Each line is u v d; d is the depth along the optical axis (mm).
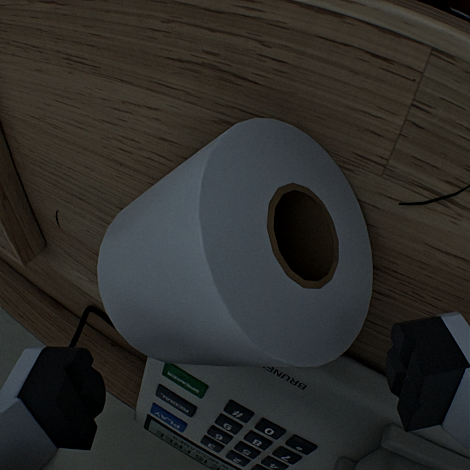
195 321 85
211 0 100
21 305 406
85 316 356
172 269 85
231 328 78
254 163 91
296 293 89
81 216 233
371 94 96
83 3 121
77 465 308
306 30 93
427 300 134
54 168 212
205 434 245
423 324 66
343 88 100
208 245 76
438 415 60
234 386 198
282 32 97
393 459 153
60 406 60
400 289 138
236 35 104
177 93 130
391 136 101
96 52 135
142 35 120
